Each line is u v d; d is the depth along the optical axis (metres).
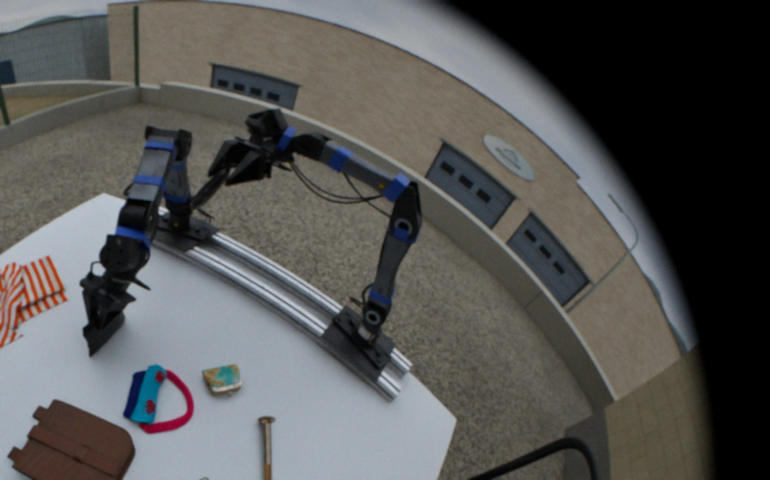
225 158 0.488
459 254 2.337
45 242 0.947
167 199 0.748
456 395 1.775
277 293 0.833
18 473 0.734
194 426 0.764
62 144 2.679
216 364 0.809
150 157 0.493
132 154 2.529
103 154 2.540
